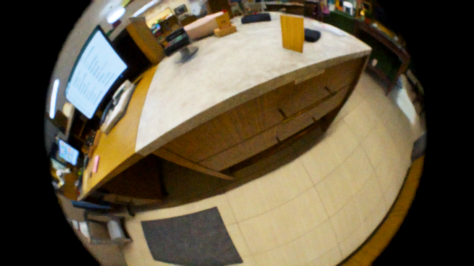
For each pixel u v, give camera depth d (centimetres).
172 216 77.4
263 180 77.9
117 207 92.1
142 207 86.6
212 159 39.7
